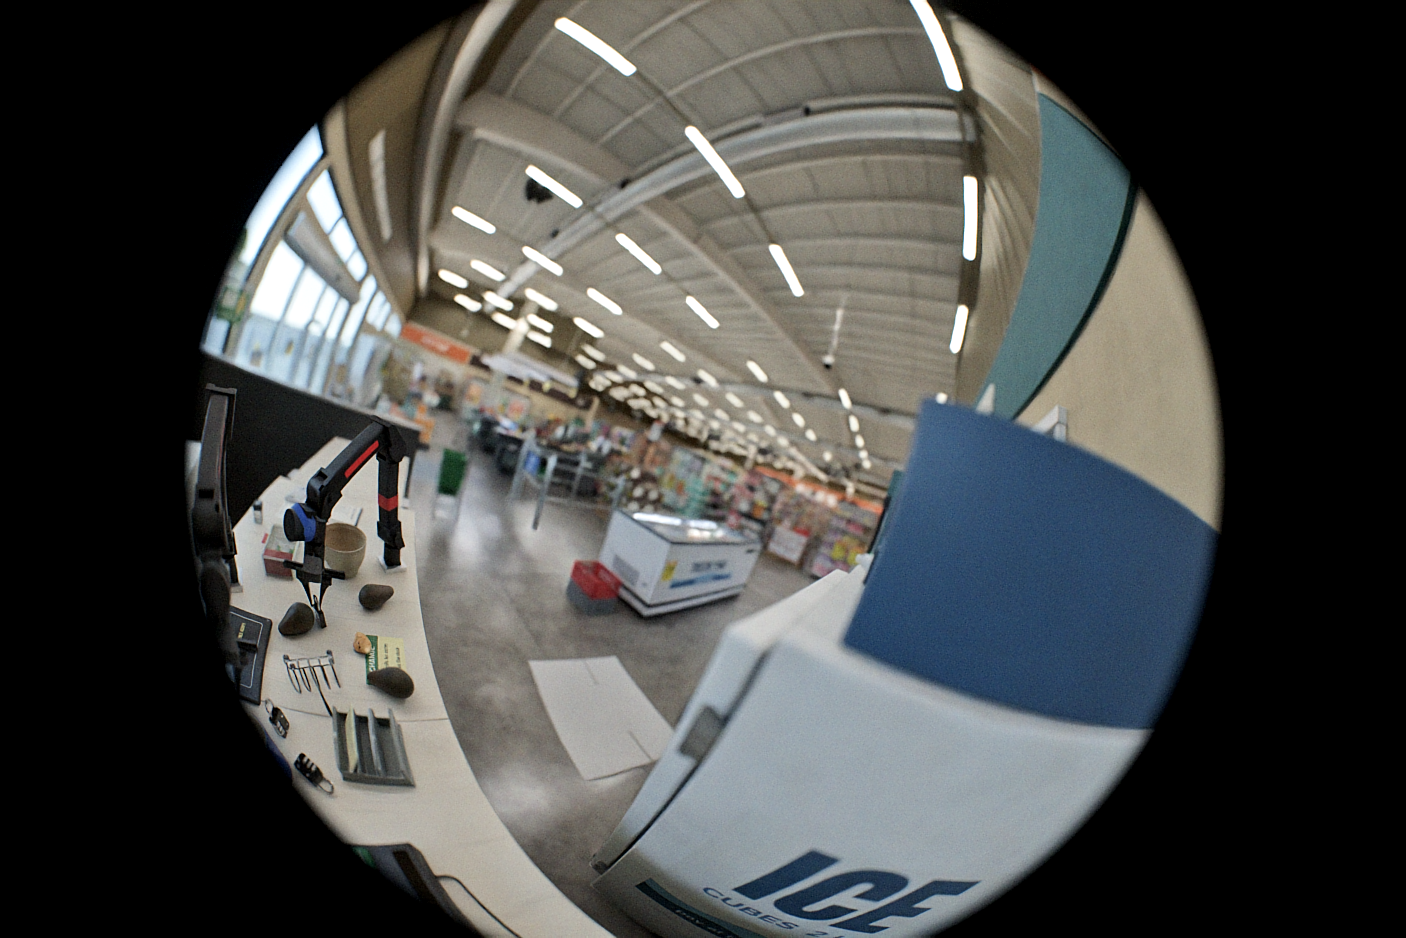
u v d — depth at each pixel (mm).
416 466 3324
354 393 3704
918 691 164
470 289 10086
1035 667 111
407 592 502
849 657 218
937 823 77
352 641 243
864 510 6797
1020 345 978
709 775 228
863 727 172
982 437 196
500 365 7991
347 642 229
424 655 375
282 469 499
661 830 225
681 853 193
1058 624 110
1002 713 111
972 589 177
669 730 1324
